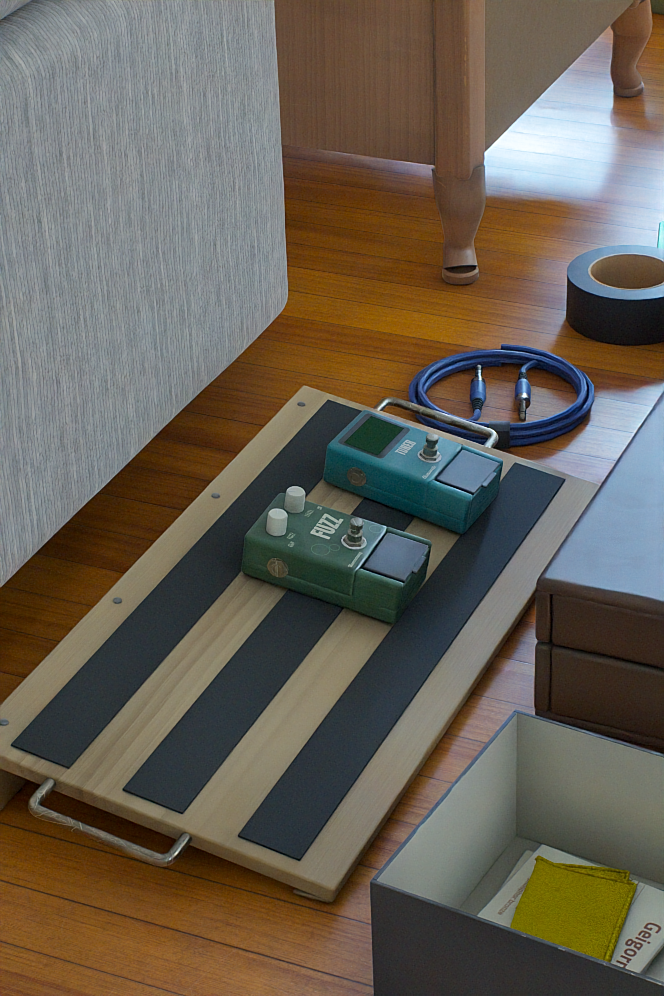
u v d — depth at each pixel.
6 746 1.536
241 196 1.927
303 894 1.472
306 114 2.227
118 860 1.516
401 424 1.845
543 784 1.483
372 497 1.813
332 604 1.702
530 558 1.781
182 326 1.873
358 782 1.545
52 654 1.621
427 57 2.142
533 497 1.848
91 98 1.666
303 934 1.447
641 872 1.475
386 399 1.953
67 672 1.607
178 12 1.768
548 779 1.478
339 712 1.600
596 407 2.023
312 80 2.205
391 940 1.343
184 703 1.593
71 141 1.652
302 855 1.479
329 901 1.466
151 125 1.761
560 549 1.594
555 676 1.596
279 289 2.038
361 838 1.500
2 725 1.553
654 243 2.312
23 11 1.618
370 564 1.683
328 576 1.685
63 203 1.657
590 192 2.427
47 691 1.587
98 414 1.767
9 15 1.611
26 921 1.467
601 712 1.595
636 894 1.445
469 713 1.642
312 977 1.413
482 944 1.305
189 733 1.565
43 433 1.694
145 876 1.501
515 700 1.653
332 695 1.618
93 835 1.481
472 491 1.776
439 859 1.408
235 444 1.989
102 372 1.760
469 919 1.301
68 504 1.751
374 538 1.711
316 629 1.675
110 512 1.898
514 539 1.796
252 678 1.621
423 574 1.722
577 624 1.566
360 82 2.185
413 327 2.170
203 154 1.849
